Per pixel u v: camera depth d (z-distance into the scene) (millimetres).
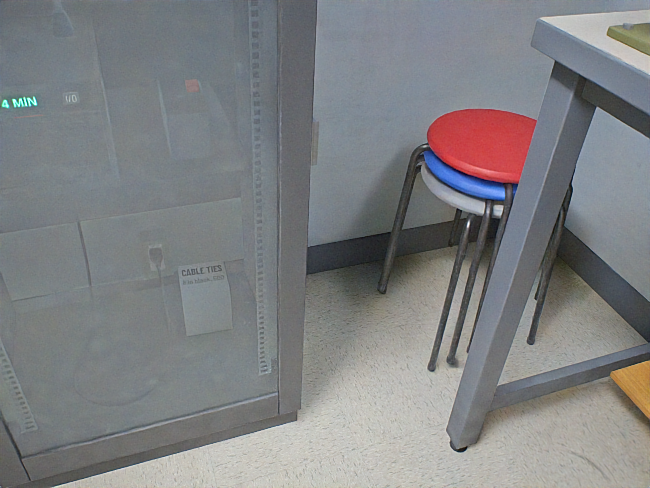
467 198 1235
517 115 1367
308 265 1690
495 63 1496
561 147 808
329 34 1299
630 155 1514
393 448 1273
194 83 965
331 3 1259
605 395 1414
